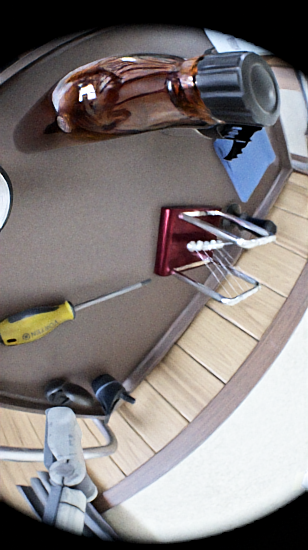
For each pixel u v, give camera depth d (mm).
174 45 191
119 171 261
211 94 54
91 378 400
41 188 216
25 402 315
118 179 266
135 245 329
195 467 364
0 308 243
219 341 478
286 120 1833
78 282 299
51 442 66
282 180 489
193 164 322
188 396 455
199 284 326
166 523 302
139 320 407
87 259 292
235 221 350
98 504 376
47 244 250
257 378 383
